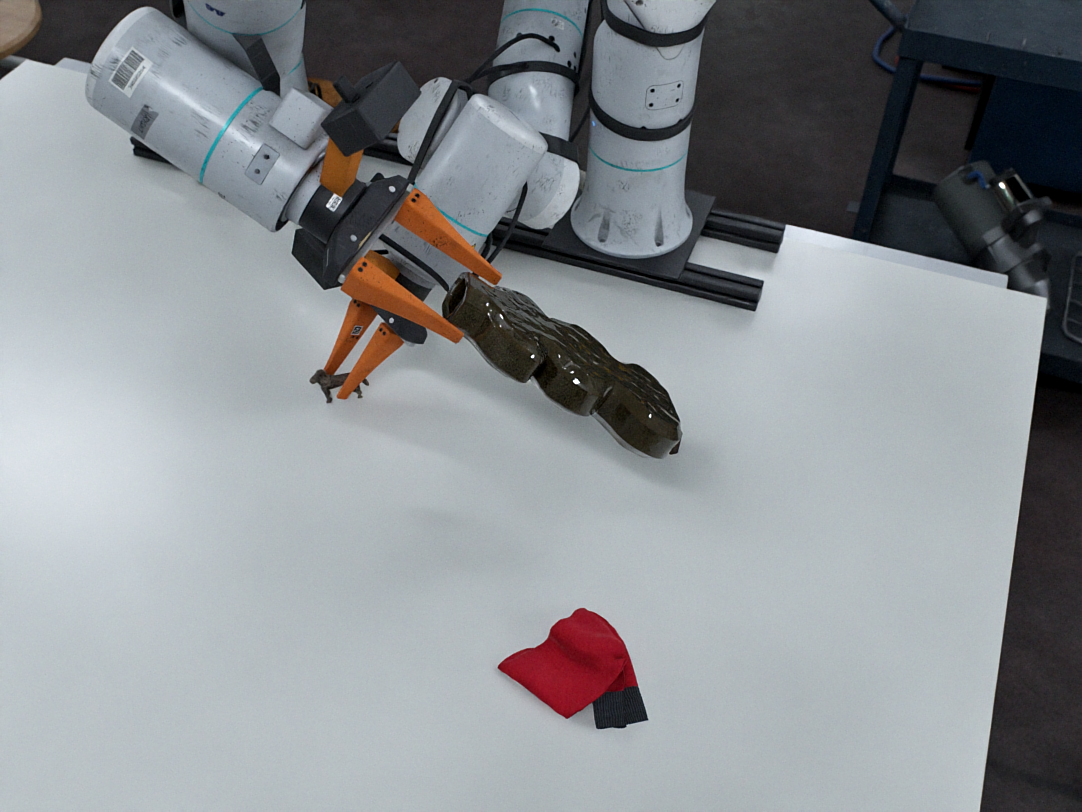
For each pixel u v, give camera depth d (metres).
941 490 1.273
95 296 1.496
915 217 2.695
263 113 0.952
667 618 1.161
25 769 1.053
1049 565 2.212
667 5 1.245
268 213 0.968
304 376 1.396
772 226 1.544
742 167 3.098
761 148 3.158
